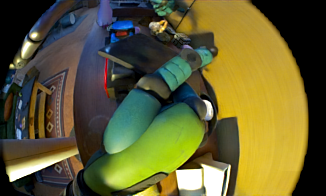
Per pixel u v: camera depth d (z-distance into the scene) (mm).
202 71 305
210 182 165
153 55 154
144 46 154
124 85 141
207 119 230
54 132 675
